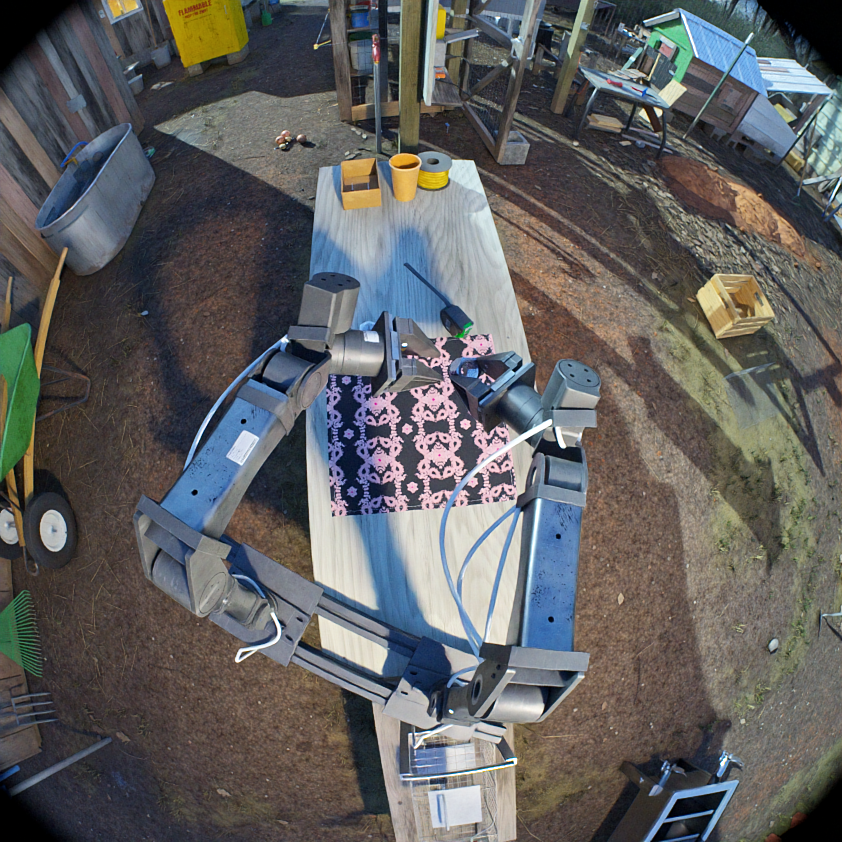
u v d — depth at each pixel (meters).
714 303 1.902
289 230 2.045
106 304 1.895
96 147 1.767
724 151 2.924
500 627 0.737
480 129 2.258
